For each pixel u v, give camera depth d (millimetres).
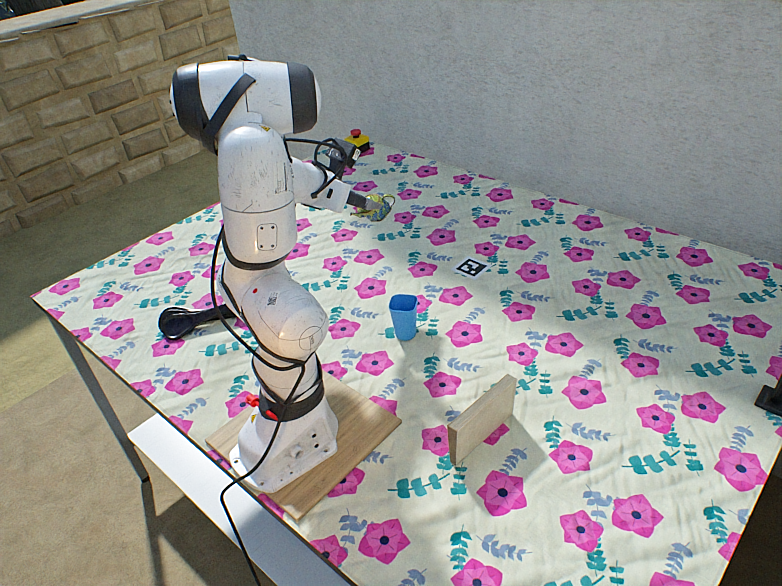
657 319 1414
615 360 1318
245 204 849
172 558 1961
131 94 4069
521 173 2088
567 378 1286
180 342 1473
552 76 1826
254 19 2601
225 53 4506
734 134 1573
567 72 1788
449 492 1087
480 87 2017
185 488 1899
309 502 1080
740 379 1249
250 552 1712
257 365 1045
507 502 1063
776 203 1592
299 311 912
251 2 2557
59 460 2316
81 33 3701
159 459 1997
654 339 1361
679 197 1759
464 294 1542
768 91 1473
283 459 1110
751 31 1432
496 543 1004
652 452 1123
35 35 3539
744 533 1890
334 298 1569
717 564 950
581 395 1246
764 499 1973
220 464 1176
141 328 1528
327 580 1631
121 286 1683
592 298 1492
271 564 1679
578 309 1463
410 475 1122
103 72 3879
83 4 3904
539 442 1160
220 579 1893
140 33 3982
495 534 1017
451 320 1465
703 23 1489
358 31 2246
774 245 1651
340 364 1371
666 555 967
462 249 1706
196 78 837
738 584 1768
